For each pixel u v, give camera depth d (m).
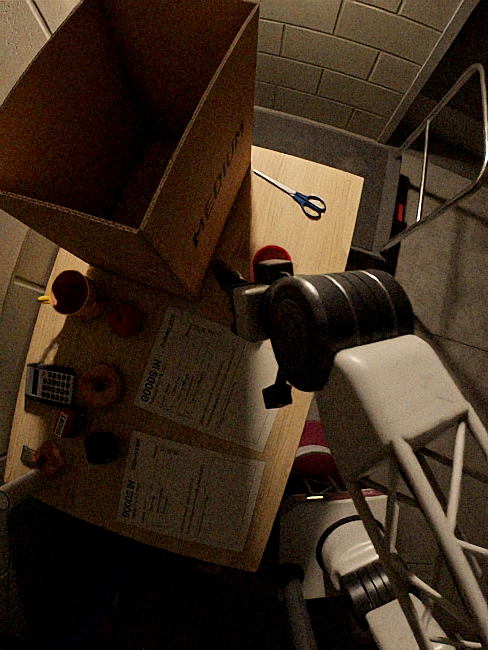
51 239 0.522
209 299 0.725
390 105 1.459
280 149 1.523
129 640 0.935
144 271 0.522
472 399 1.604
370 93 1.428
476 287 1.676
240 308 0.358
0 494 0.512
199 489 0.676
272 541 1.500
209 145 0.408
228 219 0.746
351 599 0.583
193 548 0.660
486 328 1.650
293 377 0.276
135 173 0.755
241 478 0.681
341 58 1.272
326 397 0.244
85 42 0.403
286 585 0.766
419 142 1.766
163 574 1.425
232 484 0.679
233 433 0.692
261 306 0.346
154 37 0.448
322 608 1.452
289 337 0.270
